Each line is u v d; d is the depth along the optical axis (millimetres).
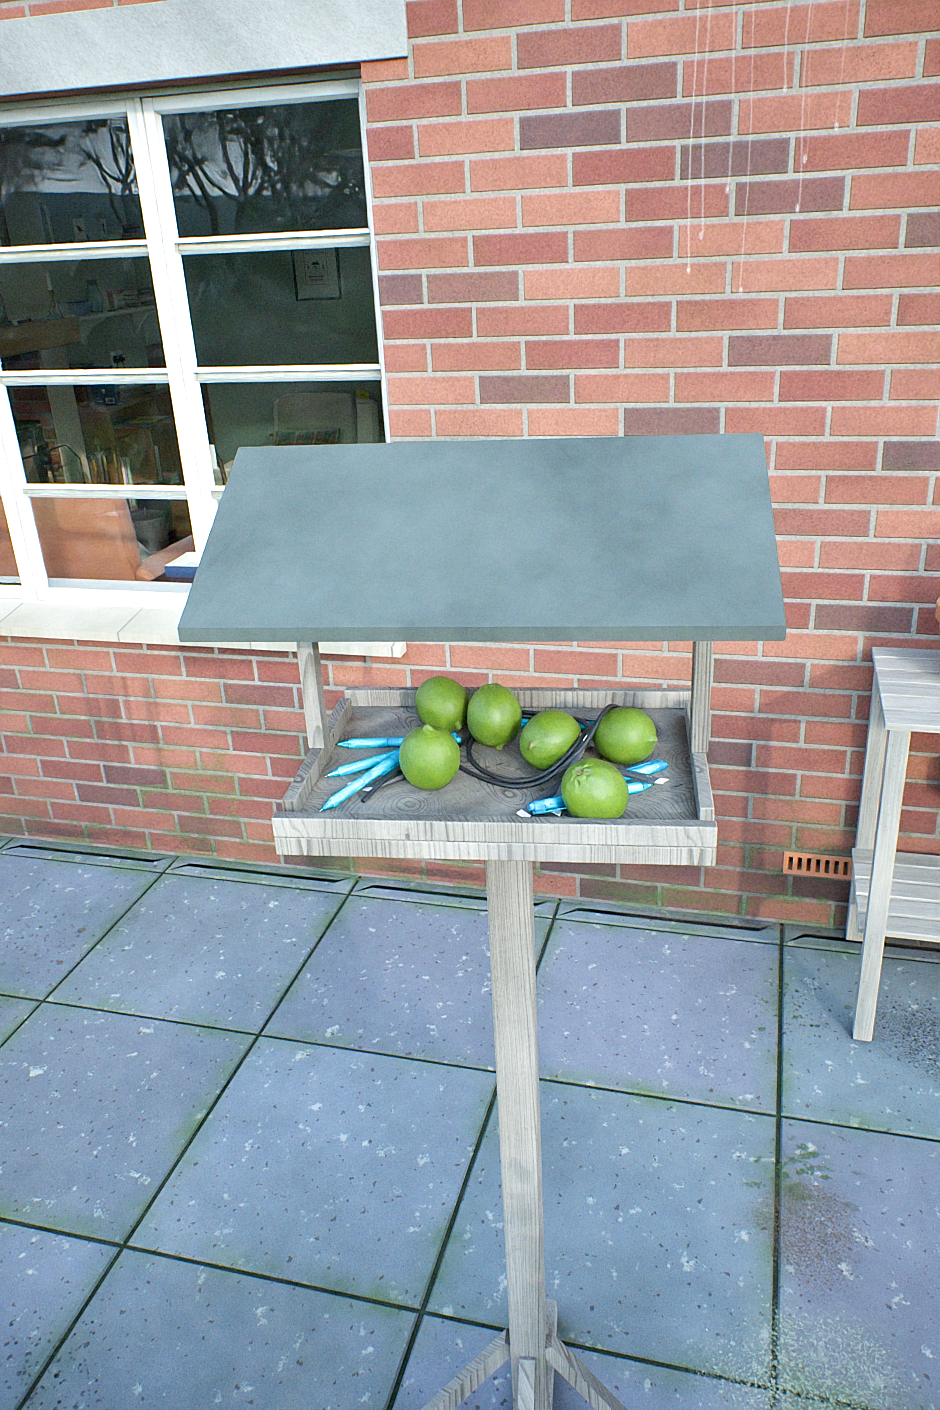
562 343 2449
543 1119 2315
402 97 2329
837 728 2646
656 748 1185
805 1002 2608
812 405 2363
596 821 1008
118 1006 2725
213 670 3062
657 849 1005
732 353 2363
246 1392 1804
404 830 1031
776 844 2817
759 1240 2019
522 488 982
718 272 2305
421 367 2556
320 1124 2333
